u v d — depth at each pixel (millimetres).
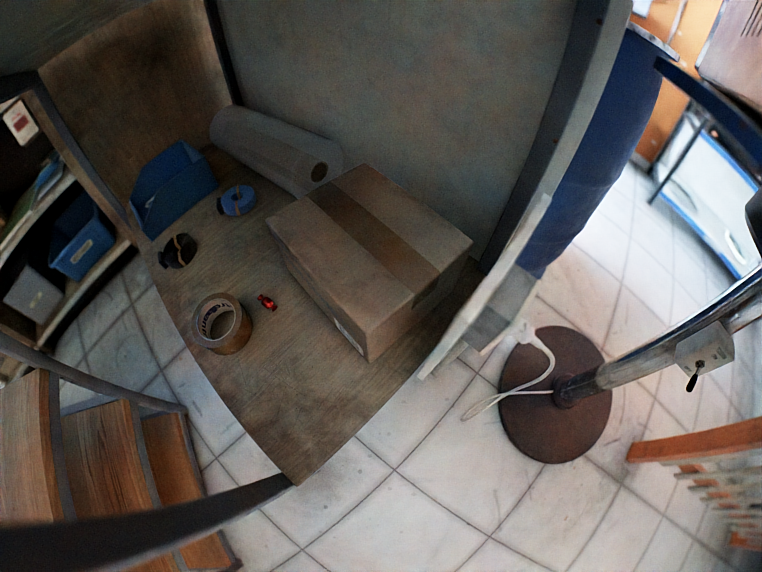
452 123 400
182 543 101
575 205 441
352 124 564
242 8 464
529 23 204
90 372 652
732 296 154
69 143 408
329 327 483
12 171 448
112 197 618
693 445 270
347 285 354
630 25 147
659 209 1018
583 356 649
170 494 445
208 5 460
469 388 659
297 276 488
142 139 663
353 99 506
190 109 737
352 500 524
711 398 486
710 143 537
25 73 163
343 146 643
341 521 494
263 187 677
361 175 460
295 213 420
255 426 394
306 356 457
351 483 547
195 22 525
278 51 526
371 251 378
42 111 318
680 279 784
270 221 413
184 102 702
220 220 624
